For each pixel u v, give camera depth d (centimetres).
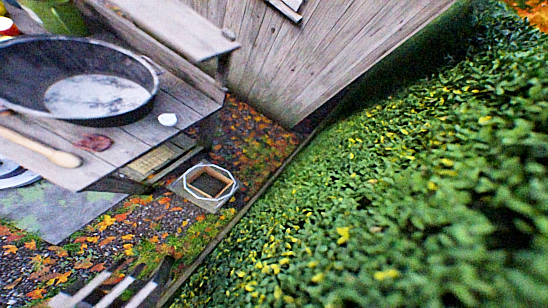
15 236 94.7
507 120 48.8
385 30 85.9
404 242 40.3
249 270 70.3
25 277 91.2
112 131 61.1
